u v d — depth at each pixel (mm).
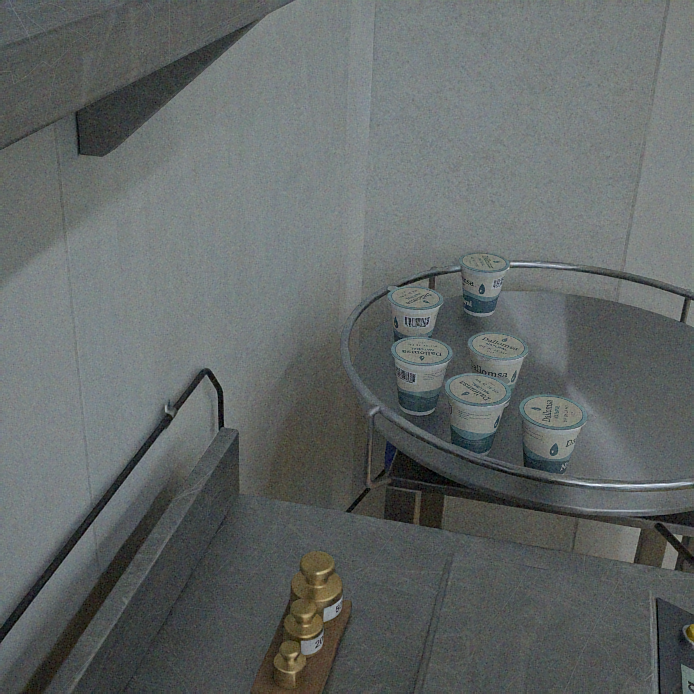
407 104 1621
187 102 961
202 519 966
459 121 1613
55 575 829
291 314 1463
